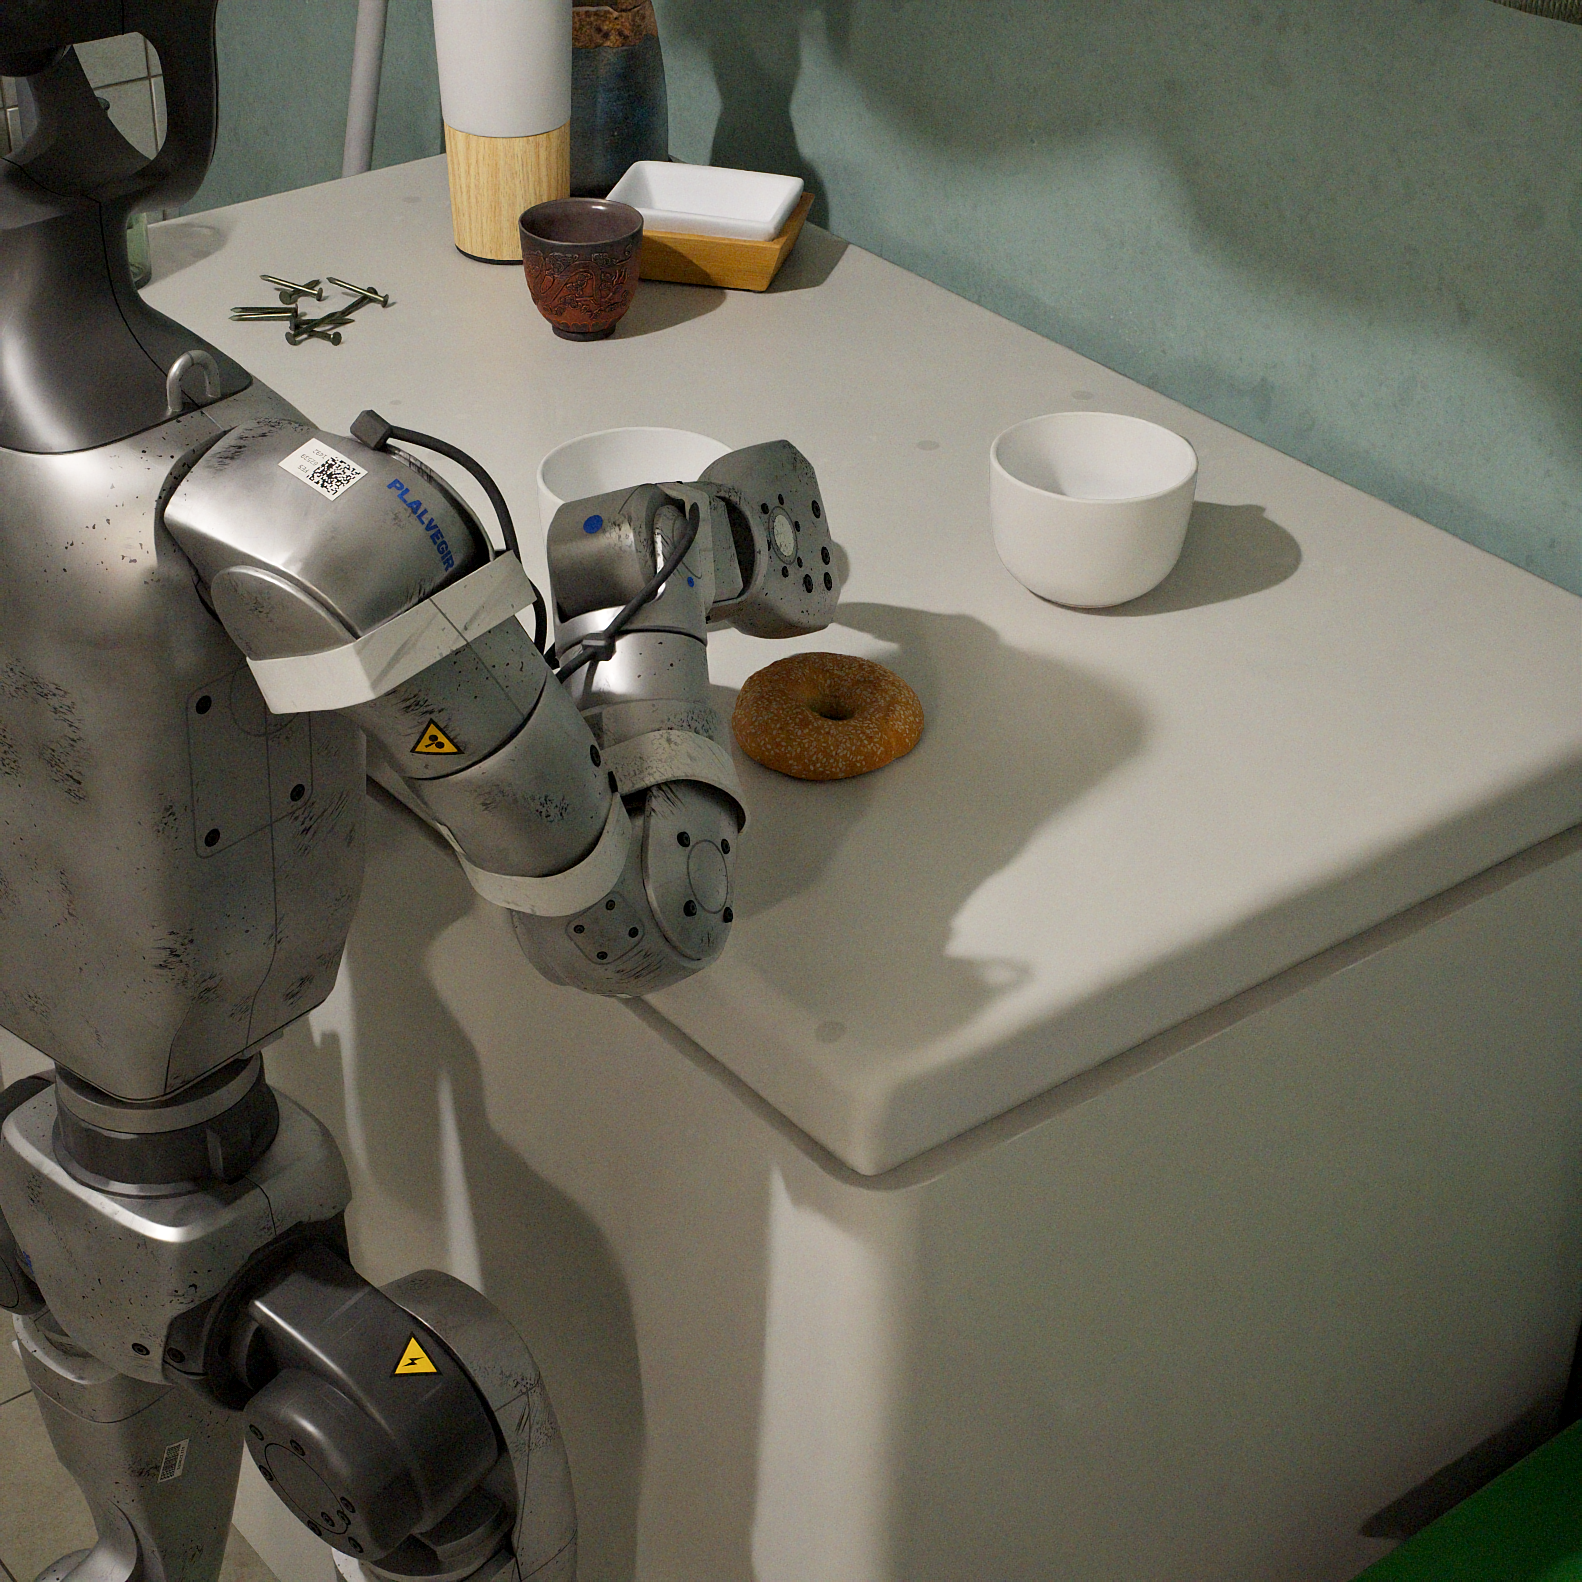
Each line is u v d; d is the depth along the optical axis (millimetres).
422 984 1473
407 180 1982
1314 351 1752
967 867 1285
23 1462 2137
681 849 1099
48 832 1084
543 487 1432
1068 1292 1310
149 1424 1444
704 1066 1268
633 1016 1301
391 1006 1513
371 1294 1240
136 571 1001
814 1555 1332
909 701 1361
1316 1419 1513
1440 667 1440
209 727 1047
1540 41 1546
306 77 2647
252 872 1098
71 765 1052
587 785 1053
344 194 1959
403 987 1493
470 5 1763
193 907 1082
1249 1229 1385
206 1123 1215
